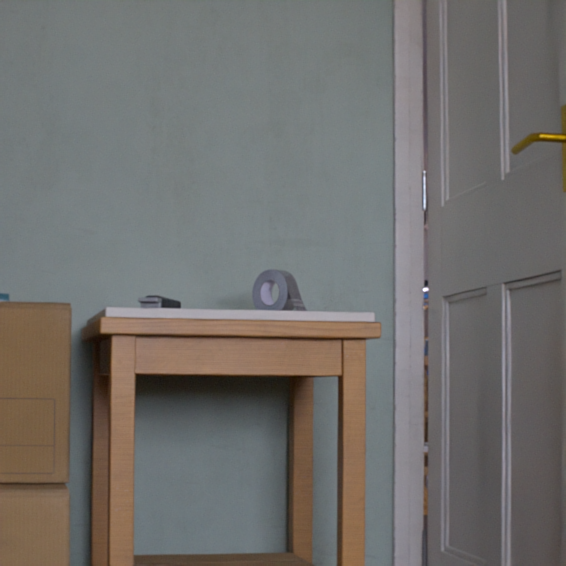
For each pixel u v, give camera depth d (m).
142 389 2.880
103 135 2.906
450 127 2.924
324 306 2.982
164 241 2.916
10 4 2.884
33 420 2.459
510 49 2.549
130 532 2.354
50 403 2.470
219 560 2.623
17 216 2.852
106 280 2.882
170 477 2.878
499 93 2.572
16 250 2.846
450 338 2.894
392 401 2.998
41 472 2.454
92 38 2.917
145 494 2.863
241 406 2.923
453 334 2.873
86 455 2.843
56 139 2.883
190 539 2.876
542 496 2.335
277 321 2.419
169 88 2.946
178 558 2.648
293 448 2.849
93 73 2.912
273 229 2.971
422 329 3.016
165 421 2.885
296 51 3.015
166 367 2.404
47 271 2.856
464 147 2.824
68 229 2.873
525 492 2.419
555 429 2.286
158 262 2.910
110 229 2.893
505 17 2.570
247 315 2.418
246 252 2.953
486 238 2.634
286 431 2.940
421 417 2.998
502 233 2.542
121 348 2.377
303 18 3.025
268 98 2.992
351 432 2.455
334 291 2.989
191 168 2.942
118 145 2.911
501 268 2.544
